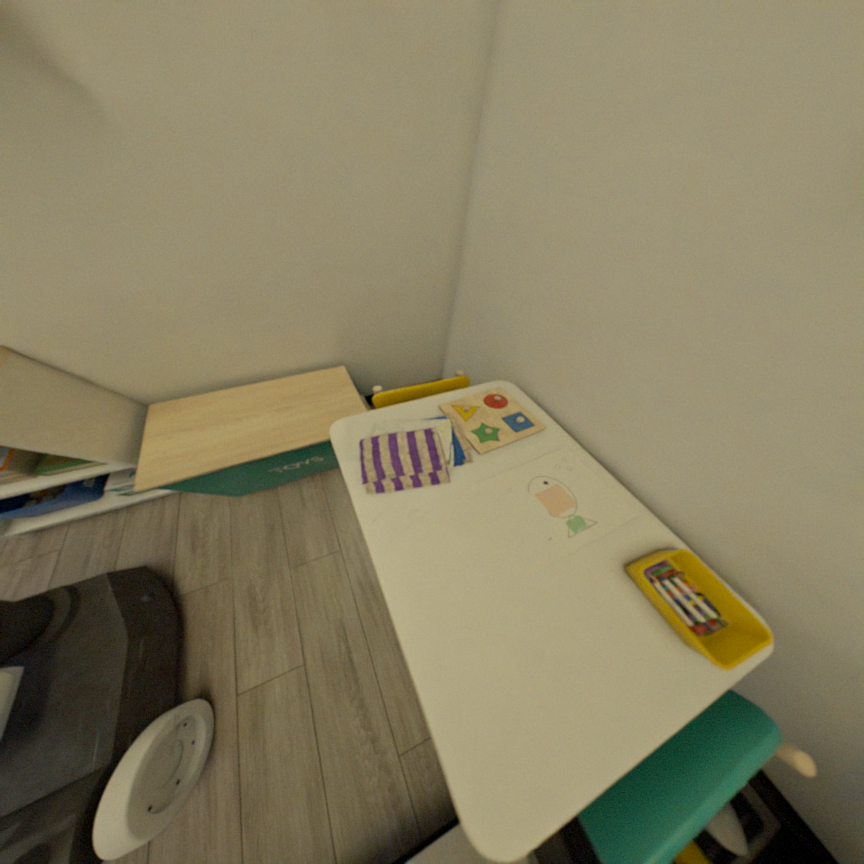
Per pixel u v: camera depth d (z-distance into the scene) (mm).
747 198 224
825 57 172
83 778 433
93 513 809
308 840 488
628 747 280
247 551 800
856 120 172
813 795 430
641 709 298
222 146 359
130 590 631
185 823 495
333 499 917
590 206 336
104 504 816
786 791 477
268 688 613
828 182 189
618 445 468
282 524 856
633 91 256
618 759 274
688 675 319
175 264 465
